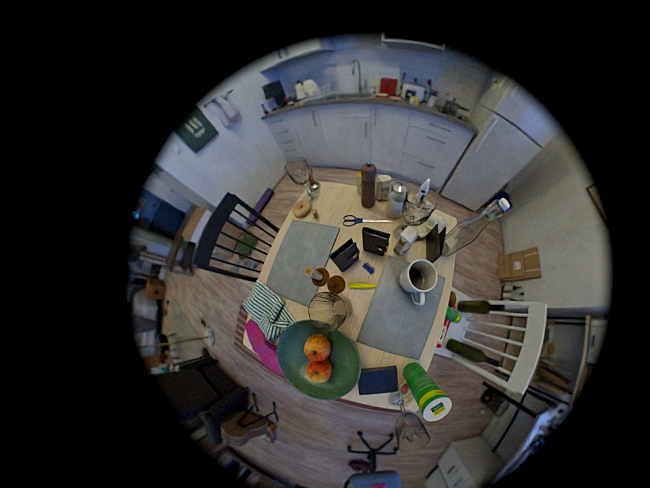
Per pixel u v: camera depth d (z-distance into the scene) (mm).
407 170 1195
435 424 800
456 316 567
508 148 444
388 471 358
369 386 299
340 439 759
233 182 795
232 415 481
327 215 429
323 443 729
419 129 694
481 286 1130
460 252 1203
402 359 336
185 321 922
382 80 411
